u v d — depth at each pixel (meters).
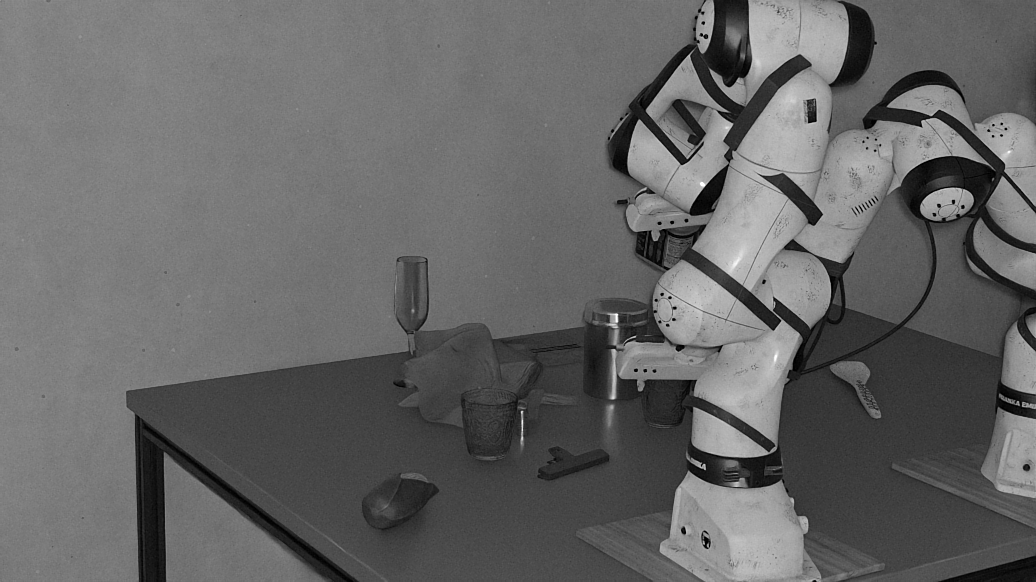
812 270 2.229
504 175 3.375
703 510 2.222
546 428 2.790
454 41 3.250
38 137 2.858
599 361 2.933
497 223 3.390
